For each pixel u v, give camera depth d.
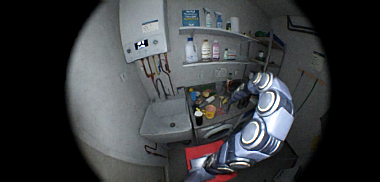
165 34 0.384
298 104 0.482
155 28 0.325
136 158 0.292
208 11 0.407
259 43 0.809
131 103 0.511
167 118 0.997
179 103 0.969
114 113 0.283
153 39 0.361
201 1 0.395
